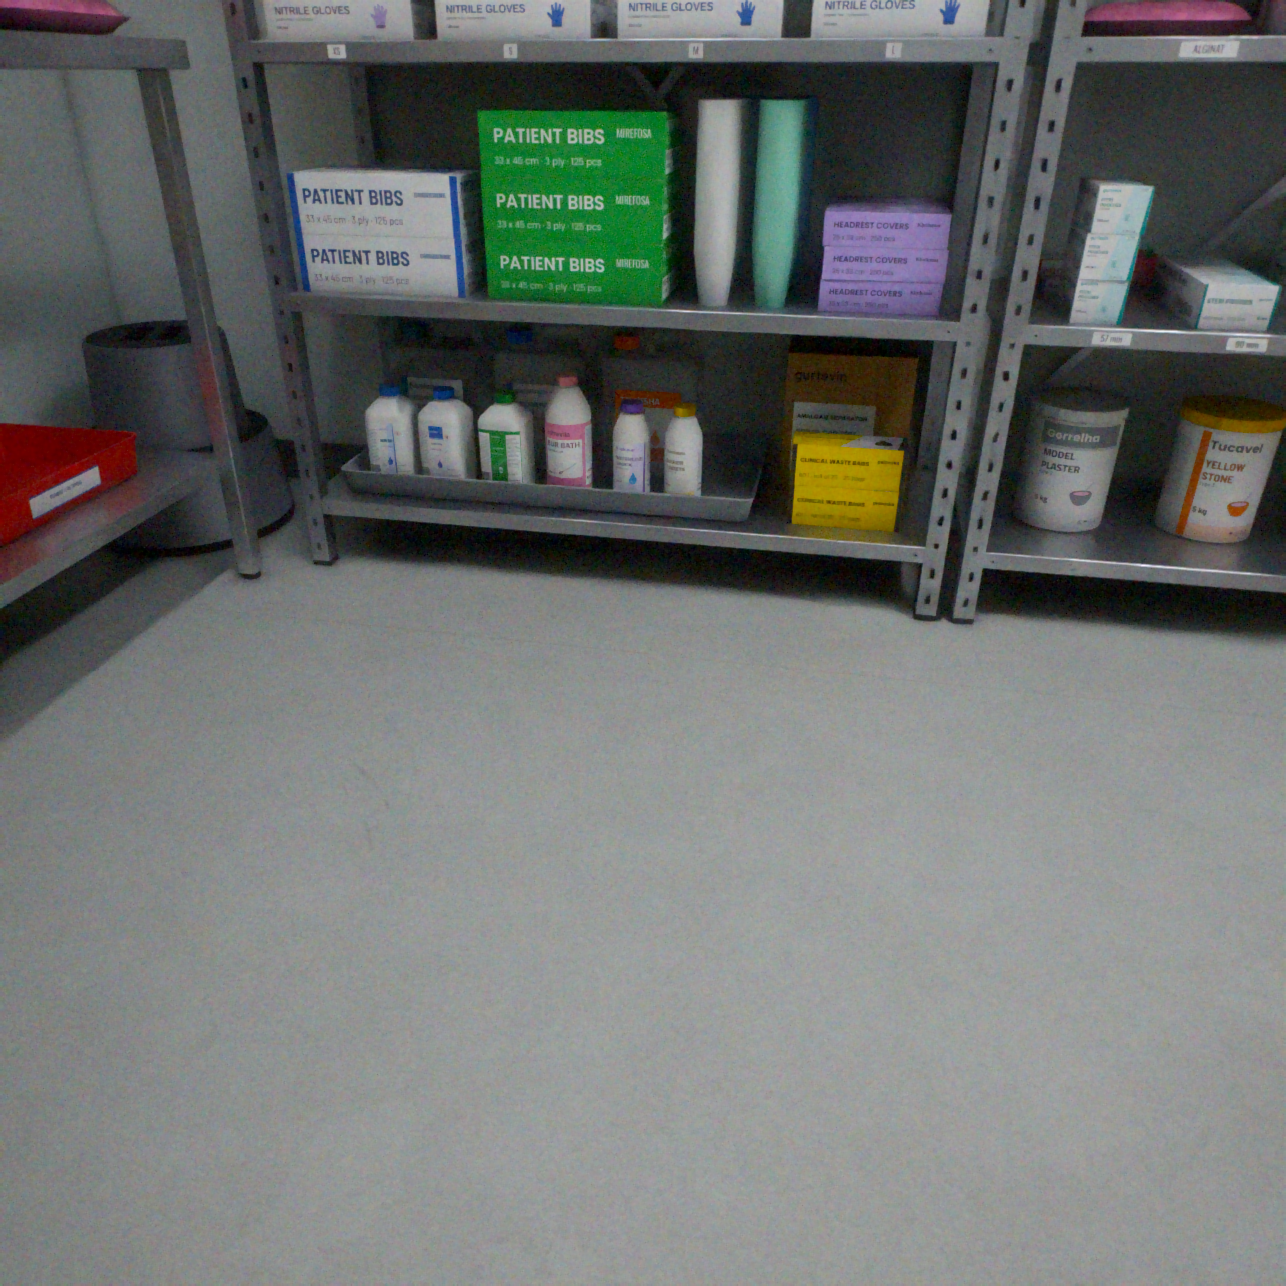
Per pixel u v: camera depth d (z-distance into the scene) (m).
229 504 1.901
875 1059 1.012
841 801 1.373
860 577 1.990
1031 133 1.847
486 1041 1.030
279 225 1.730
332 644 1.751
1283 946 1.145
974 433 2.120
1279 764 1.450
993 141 1.458
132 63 1.465
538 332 2.201
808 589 1.943
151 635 1.778
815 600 1.902
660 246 1.644
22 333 2.105
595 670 1.676
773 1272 0.831
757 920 1.179
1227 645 1.754
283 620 1.828
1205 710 1.573
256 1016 1.057
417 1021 1.052
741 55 1.471
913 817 1.344
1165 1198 0.887
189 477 1.788
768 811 1.354
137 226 2.267
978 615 1.850
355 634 1.782
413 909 1.193
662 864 1.263
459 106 2.017
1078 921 1.179
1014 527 1.849
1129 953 1.136
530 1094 0.977
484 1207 0.879
